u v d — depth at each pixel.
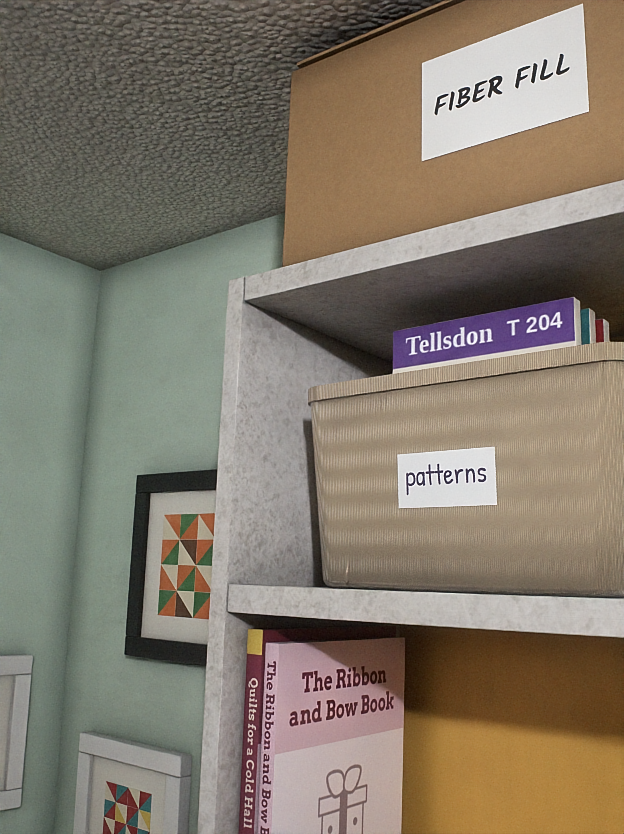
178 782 0.990
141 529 1.111
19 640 1.135
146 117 0.863
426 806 0.802
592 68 0.559
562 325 0.608
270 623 0.700
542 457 0.548
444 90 0.631
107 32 0.726
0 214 1.111
